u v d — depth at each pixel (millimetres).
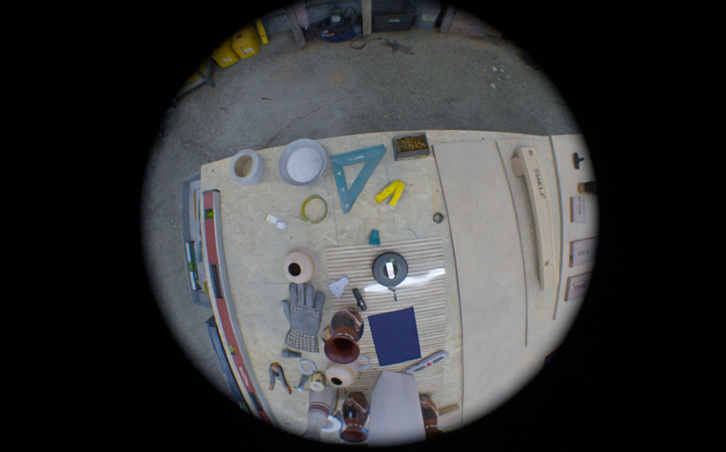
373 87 1570
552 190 547
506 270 548
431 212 568
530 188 497
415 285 558
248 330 554
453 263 562
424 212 568
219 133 1561
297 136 1554
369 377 546
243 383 516
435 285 558
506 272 548
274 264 563
